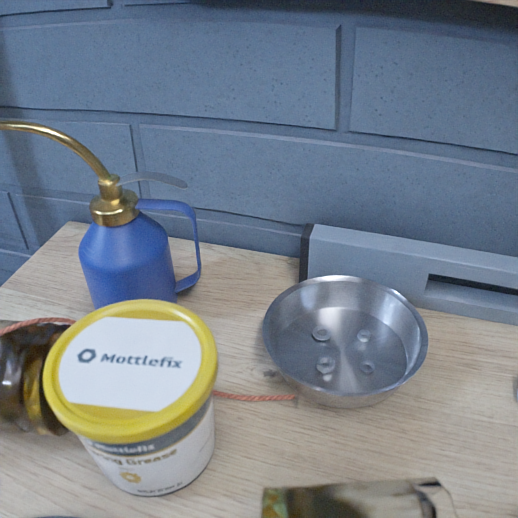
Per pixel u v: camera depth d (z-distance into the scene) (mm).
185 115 432
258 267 480
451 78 341
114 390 253
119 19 393
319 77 374
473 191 392
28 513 284
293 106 396
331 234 420
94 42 410
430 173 395
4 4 408
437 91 351
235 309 434
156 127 450
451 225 418
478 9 305
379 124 383
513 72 323
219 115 422
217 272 475
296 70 376
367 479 302
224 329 414
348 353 387
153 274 388
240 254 498
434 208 413
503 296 413
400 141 389
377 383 362
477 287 450
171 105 430
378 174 411
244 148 435
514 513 275
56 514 284
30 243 622
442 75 342
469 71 334
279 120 408
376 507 206
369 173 413
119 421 238
